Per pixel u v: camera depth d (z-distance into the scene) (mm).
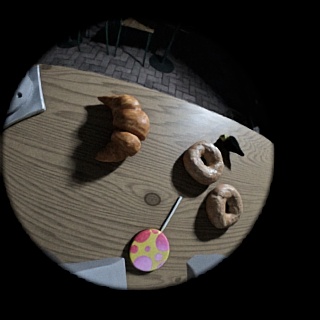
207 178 211
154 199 207
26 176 173
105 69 1409
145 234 181
